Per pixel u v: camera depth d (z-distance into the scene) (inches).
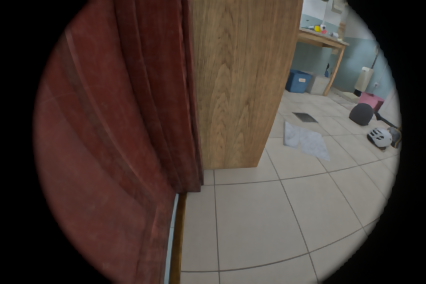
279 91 15.03
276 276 10.61
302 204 18.37
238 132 18.98
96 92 5.37
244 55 12.28
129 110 8.58
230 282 10.50
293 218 16.66
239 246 14.06
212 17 9.87
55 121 3.32
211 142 20.00
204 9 9.37
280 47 11.72
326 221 15.41
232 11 9.57
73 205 3.71
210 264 12.25
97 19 4.36
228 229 15.97
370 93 57.84
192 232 15.50
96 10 4.08
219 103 15.77
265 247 13.74
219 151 21.45
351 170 23.12
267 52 12.09
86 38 4.08
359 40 60.15
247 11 9.57
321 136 33.87
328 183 21.15
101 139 6.41
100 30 4.79
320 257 11.43
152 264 8.82
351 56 70.90
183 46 8.36
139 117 10.05
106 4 4.56
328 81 61.67
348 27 65.45
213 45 11.55
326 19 52.94
